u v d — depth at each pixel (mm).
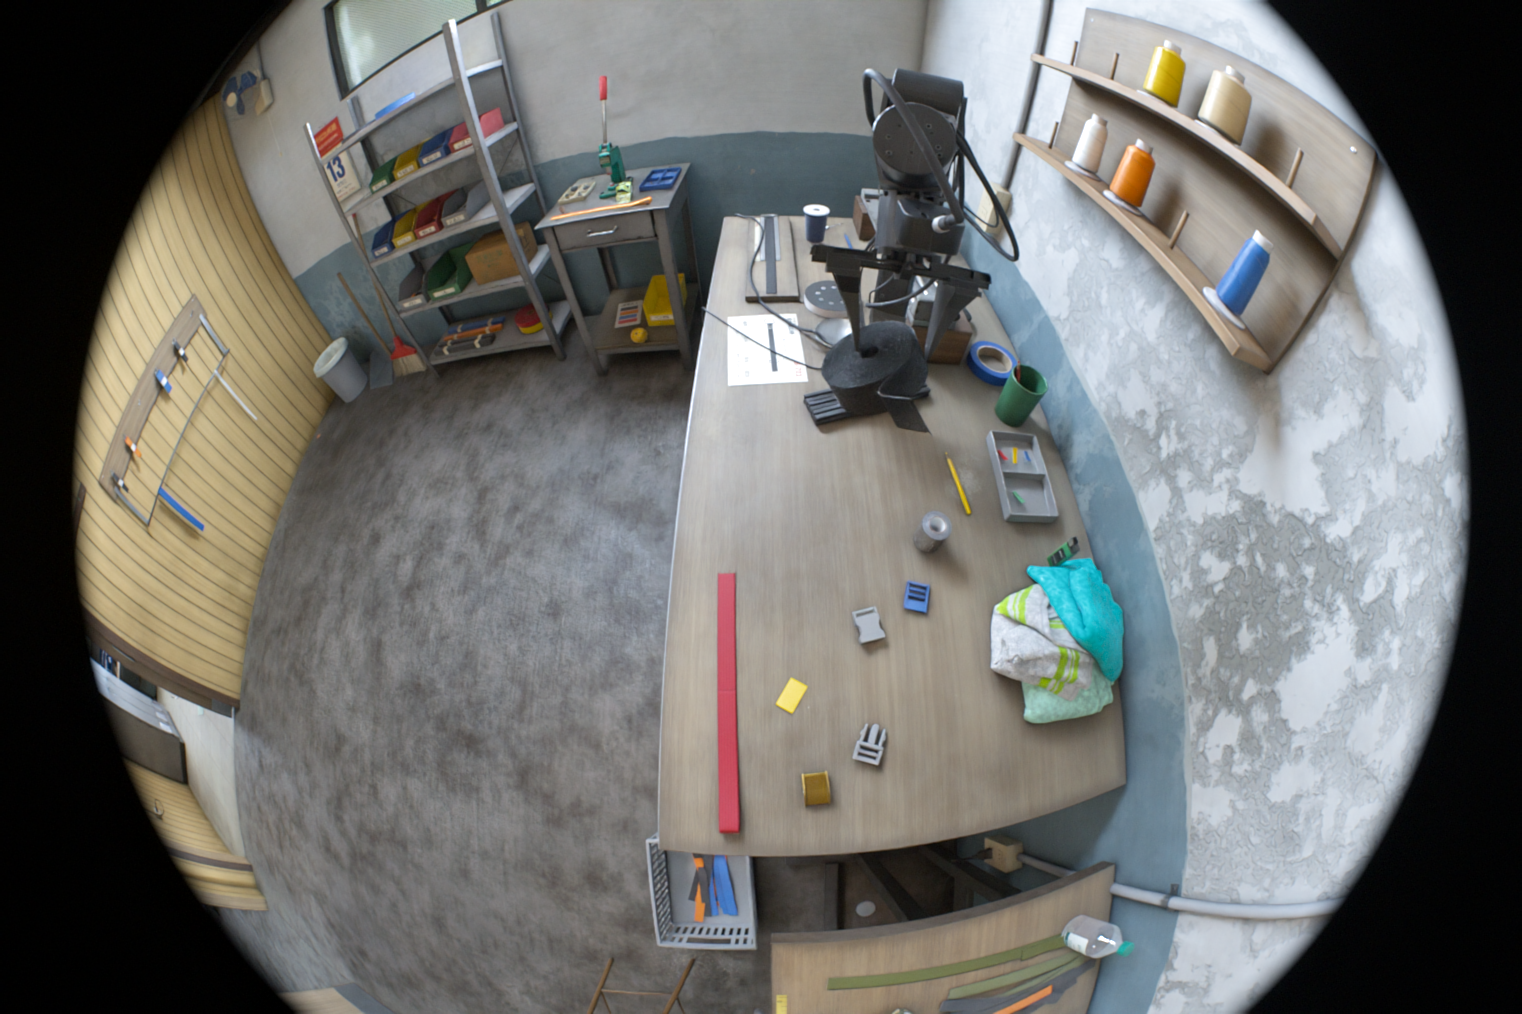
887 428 745
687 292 1920
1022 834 676
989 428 749
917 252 321
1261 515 275
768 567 622
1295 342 193
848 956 354
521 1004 566
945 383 803
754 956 802
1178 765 336
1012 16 448
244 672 1005
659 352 1965
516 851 931
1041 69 470
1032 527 648
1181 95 197
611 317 1844
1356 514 126
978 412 768
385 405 1901
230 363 978
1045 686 474
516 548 1471
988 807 441
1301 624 193
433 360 1850
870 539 642
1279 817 123
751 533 649
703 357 835
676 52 1006
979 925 359
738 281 971
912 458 714
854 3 819
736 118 1283
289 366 1515
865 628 565
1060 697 477
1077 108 423
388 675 1183
